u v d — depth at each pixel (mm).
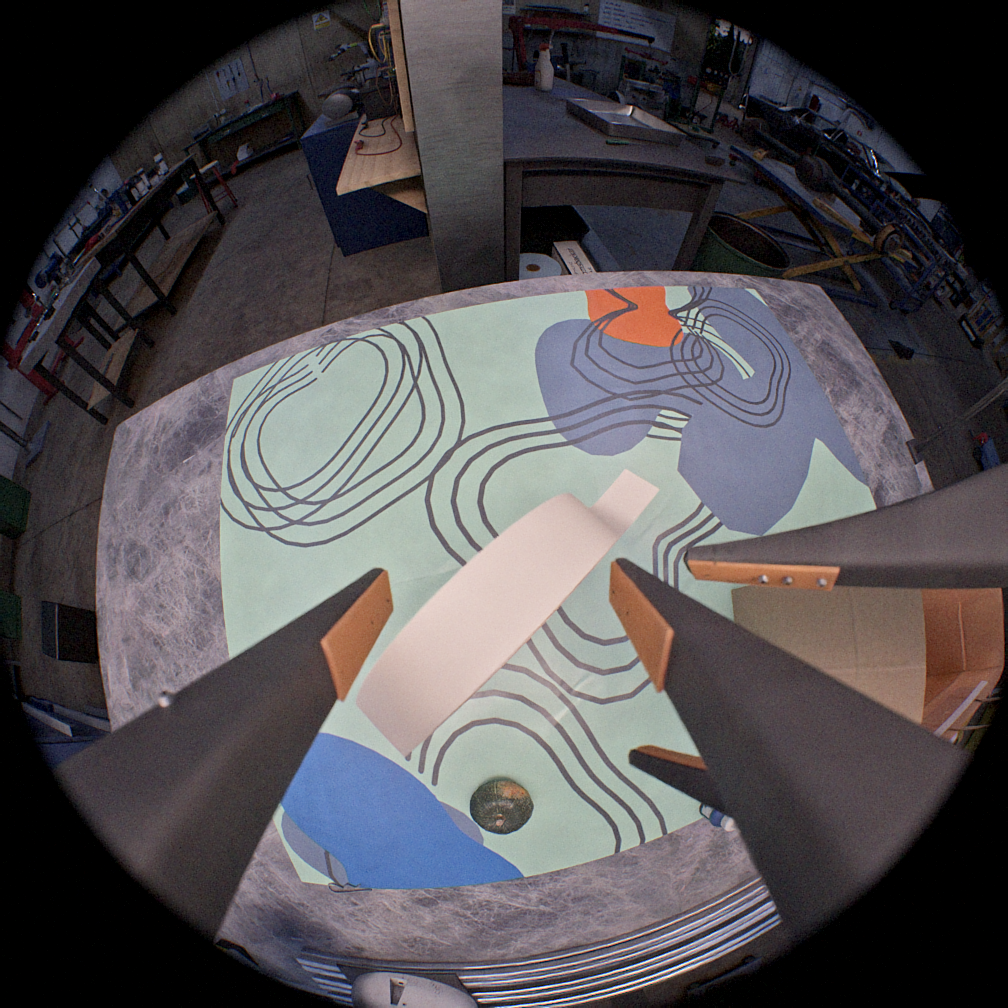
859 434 538
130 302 1616
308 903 281
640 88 2055
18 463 1278
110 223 1036
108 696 362
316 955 218
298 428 529
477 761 384
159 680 390
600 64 2576
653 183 713
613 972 212
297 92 2186
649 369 563
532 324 591
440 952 261
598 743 391
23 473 1358
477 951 265
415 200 746
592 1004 495
